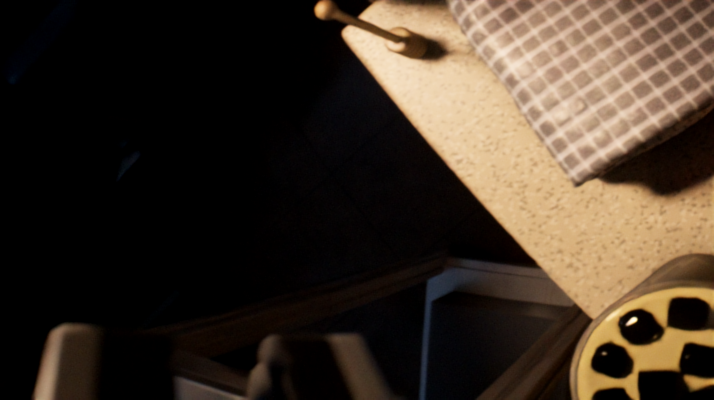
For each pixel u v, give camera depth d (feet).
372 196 4.333
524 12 1.103
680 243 1.163
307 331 4.111
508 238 4.119
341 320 4.104
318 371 0.243
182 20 4.186
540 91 1.054
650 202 1.193
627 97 1.027
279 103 4.646
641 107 1.019
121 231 4.542
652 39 1.051
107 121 4.127
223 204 4.484
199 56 4.426
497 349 3.152
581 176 1.025
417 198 4.283
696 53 1.045
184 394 1.295
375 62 1.358
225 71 4.808
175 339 1.567
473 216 4.194
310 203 4.385
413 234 4.215
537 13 1.101
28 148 3.633
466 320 3.220
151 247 4.459
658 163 1.212
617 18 1.069
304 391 0.226
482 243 4.133
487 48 1.099
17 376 4.233
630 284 1.154
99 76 3.731
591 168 1.016
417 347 3.979
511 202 1.231
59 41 3.259
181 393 1.297
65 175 4.124
